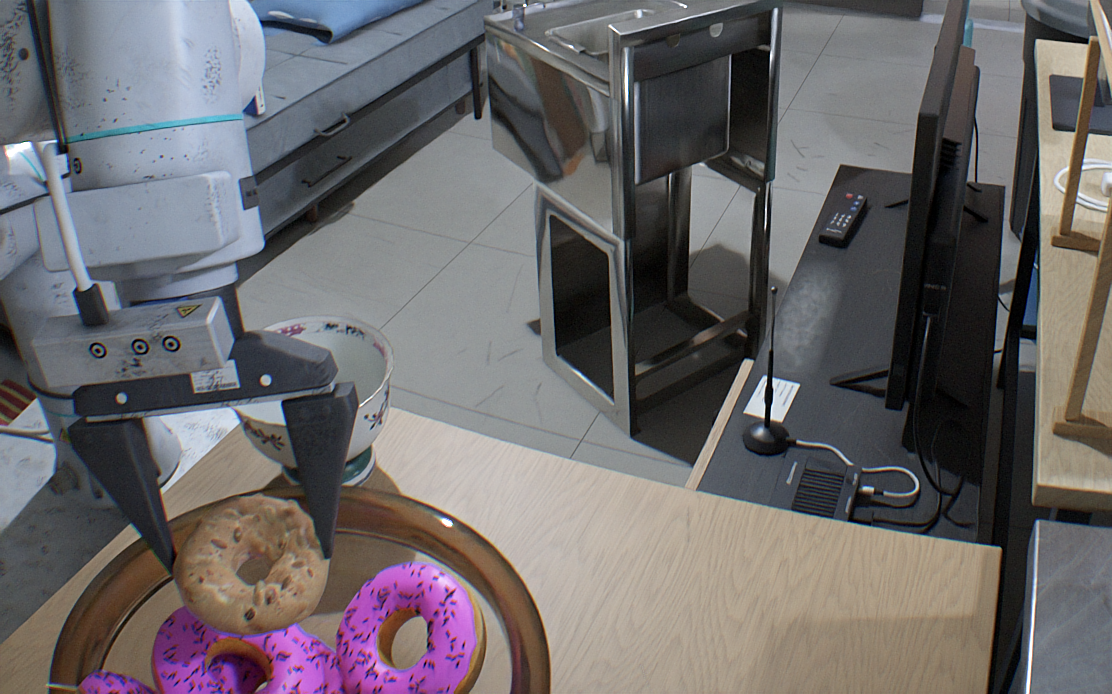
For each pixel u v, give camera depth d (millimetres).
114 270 404
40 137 457
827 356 1369
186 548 423
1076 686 542
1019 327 1963
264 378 441
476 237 2565
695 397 1983
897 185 1892
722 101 1881
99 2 413
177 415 995
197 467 742
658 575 689
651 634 633
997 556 709
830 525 747
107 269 404
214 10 458
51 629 534
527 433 1843
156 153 416
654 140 1781
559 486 778
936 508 1070
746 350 2081
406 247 2491
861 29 4380
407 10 3008
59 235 382
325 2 2716
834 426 1222
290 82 2399
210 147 438
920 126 1071
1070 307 990
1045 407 834
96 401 416
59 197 367
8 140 436
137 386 423
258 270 2319
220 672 454
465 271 2402
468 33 3148
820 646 626
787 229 2679
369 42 2720
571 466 803
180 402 428
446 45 3021
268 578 429
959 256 1640
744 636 635
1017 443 1845
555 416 1900
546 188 1890
